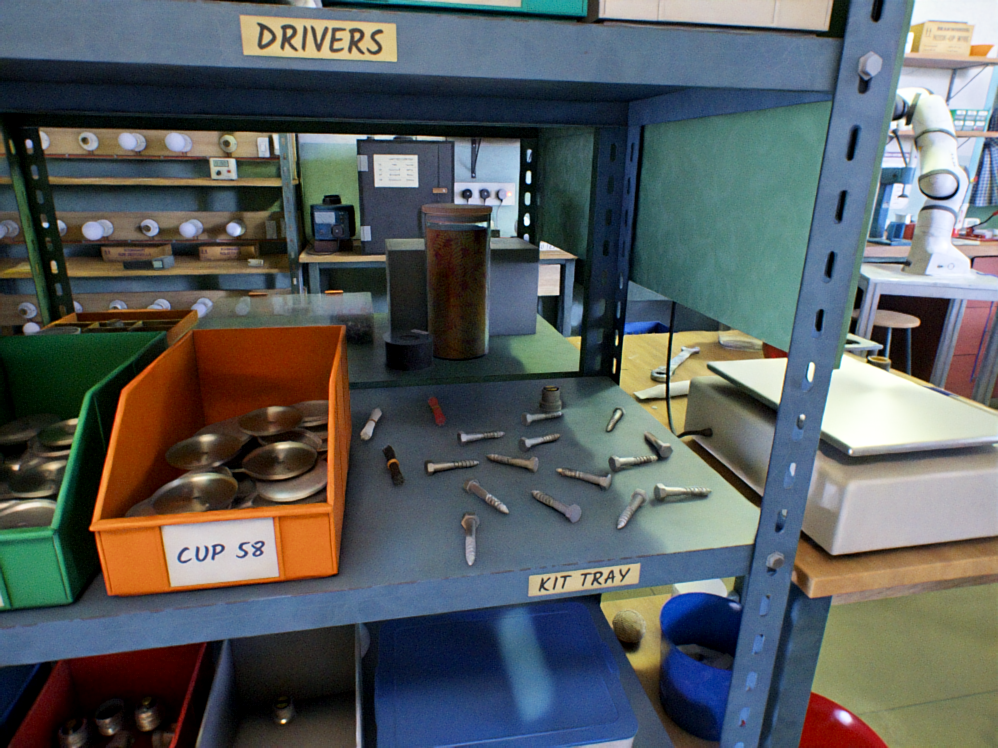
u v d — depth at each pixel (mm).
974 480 510
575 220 977
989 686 1373
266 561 412
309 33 312
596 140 770
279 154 2359
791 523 473
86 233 2190
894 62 374
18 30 289
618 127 749
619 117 743
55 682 636
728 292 567
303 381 621
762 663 514
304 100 671
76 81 616
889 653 1462
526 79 341
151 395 479
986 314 2689
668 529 492
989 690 1362
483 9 334
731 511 520
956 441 514
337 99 677
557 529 490
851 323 2846
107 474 400
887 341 2714
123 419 427
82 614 391
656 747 697
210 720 598
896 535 512
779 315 497
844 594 701
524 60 336
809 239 402
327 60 318
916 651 1470
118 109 641
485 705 627
